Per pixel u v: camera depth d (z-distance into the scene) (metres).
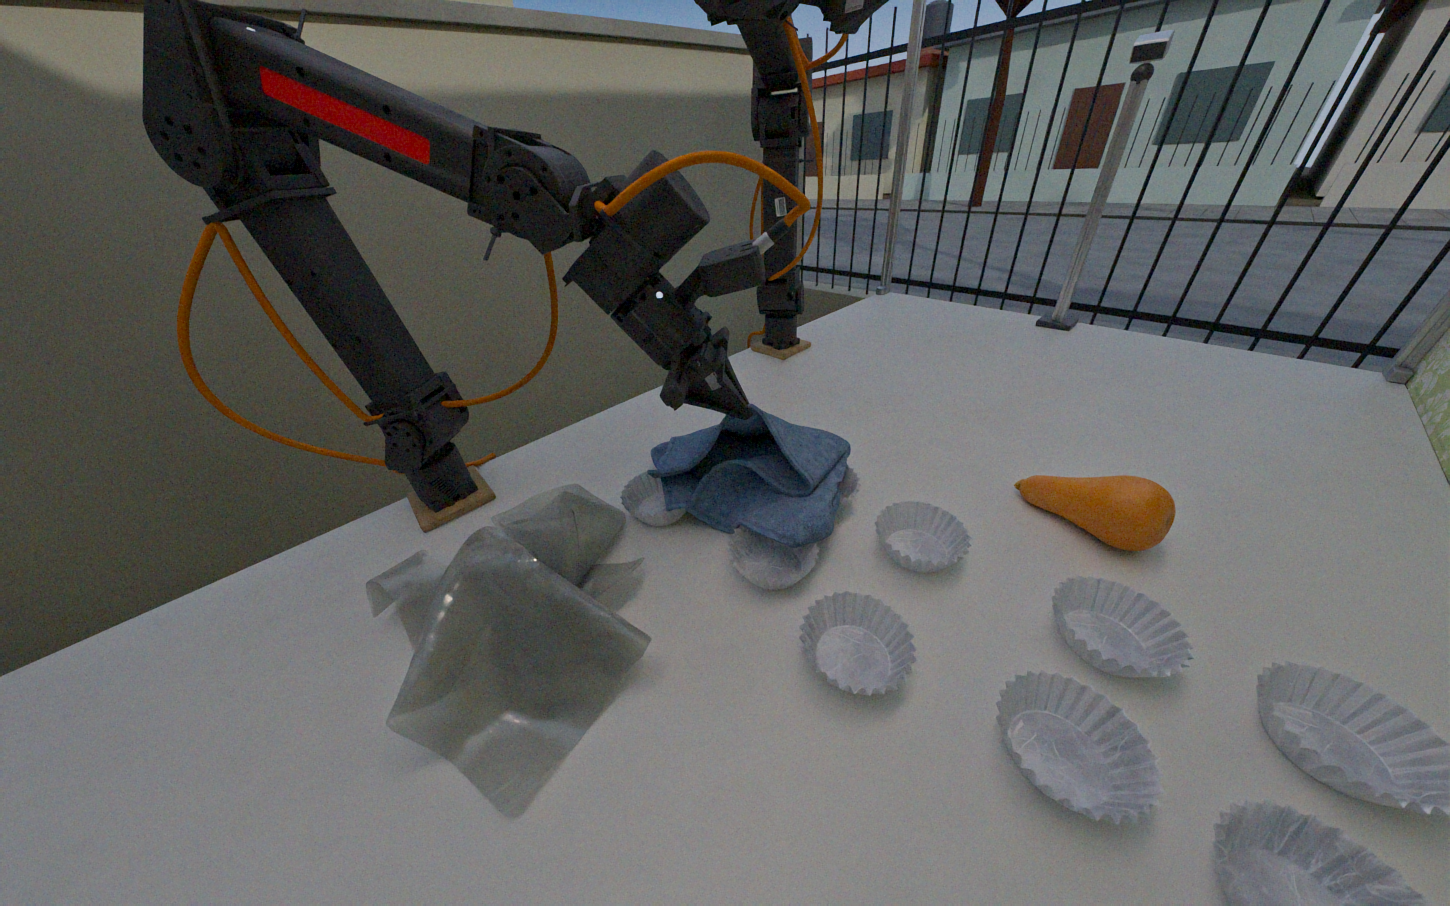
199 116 0.285
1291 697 0.272
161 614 0.411
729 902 0.221
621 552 0.439
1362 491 0.420
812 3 0.337
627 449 0.598
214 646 0.376
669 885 0.228
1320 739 0.254
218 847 0.253
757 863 0.233
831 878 0.225
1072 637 0.307
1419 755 0.230
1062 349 0.761
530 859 0.241
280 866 0.244
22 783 0.289
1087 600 0.340
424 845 0.249
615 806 0.260
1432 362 0.543
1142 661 0.304
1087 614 0.339
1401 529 0.377
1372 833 0.217
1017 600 0.356
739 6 0.295
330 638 0.376
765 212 0.702
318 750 0.298
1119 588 0.329
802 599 0.375
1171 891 0.208
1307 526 0.390
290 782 0.281
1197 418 0.551
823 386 0.709
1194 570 0.363
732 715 0.300
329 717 0.317
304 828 0.259
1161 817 0.233
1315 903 0.199
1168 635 0.300
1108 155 0.698
